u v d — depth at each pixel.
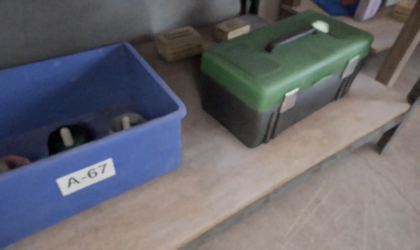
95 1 0.945
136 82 0.767
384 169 0.978
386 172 0.970
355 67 0.819
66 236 0.577
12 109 0.704
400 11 1.248
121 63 0.774
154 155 0.621
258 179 0.681
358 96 0.906
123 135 0.528
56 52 0.971
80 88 0.757
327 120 0.828
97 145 0.510
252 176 0.686
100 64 0.747
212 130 0.786
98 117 0.801
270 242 0.792
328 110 0.857
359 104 0.880
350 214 0.860
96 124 0.782
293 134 0.786
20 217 0.535
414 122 1.139
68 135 0.662
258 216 0.843
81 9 0.937
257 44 0.744
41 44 0.935
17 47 0.905
